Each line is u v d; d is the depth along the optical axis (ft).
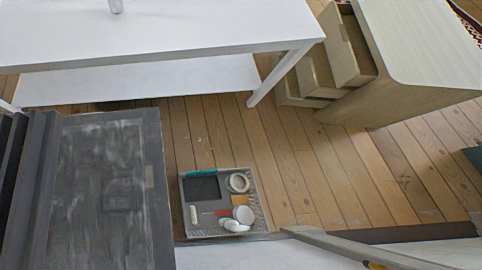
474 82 2.973
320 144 4.506
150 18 3.174
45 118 0.774
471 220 3.669
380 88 3.327
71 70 5.123
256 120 4.885
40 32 3.263
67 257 1.744
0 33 3.342
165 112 5.200
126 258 1.702
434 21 3.516
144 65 4.981
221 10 3.110
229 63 4.777
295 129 4.704
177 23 3.072
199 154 4.651
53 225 1.864
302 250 2.835
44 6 3.553
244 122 4.890
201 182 4.344
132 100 5.446
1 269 0.514
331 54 4.016
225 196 4.203
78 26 3.244
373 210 3.882
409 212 3.818
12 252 0.547
